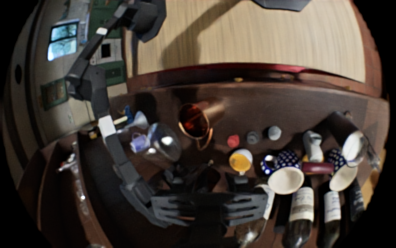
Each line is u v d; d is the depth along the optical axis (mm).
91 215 179
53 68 1193
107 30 211
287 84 225
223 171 421
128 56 522
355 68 72
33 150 512
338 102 142
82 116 1654
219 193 118
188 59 337
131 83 2341
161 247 235
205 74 1329
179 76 1547
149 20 323
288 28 161
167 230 311
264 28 194
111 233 178
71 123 1795
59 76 1389
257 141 285
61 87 1459
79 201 344
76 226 184
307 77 722
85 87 160
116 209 377
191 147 476
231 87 310
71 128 1794
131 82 2330
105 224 199
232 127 346
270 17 173
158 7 313
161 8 309
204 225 85
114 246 119
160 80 1778
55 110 1407
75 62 140
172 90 436
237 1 195
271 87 249
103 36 208
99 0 1232
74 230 154
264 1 155
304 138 206
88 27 1342
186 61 343
